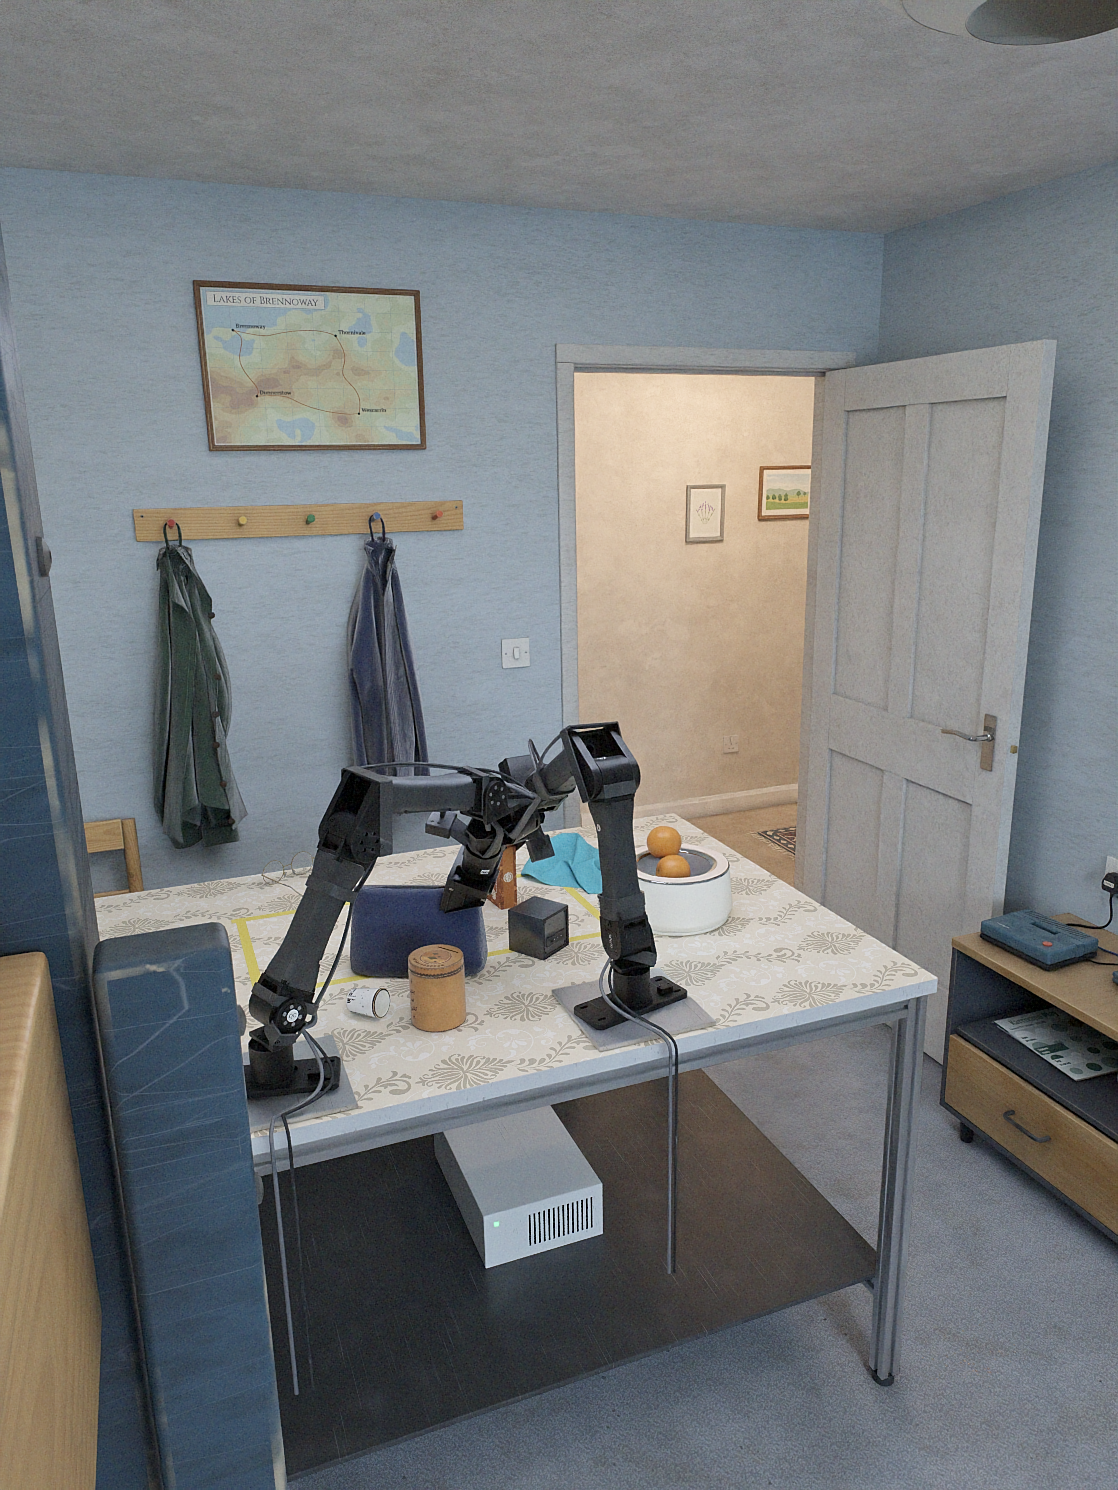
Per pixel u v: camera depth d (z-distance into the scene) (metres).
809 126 2.196
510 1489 1.847
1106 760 2.685
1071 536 2.711
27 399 2.507
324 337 2.707
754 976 1.843
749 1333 2.170
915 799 3.114
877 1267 2.002
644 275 2.993
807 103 2.056
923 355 3.140
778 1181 2.274
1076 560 2.705
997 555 2.693
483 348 2.874
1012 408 2.596
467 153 2.346
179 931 0.318
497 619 3.065
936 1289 2.278
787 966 1.878
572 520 3.068
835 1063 3.142
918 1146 2.755
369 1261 2.063
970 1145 2.755
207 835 2.823
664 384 4.783
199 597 2.667
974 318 2.938
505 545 3.023
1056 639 2.792
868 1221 2.485
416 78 1.892
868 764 3.305
